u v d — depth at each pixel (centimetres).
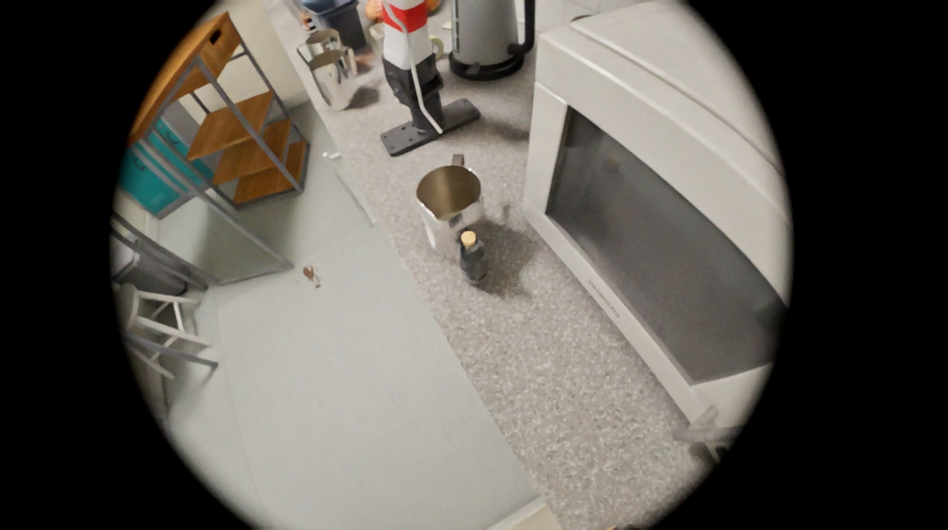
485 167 51.9
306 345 135.8
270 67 206.6
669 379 28.9
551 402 33.1
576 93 22.4
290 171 187.8
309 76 78.4
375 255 154.7
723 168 14.7
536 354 36.0
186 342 145.0
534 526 76.2
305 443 114.7
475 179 38.5
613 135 21.2
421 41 43.1
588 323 36.8
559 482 29.0
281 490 106.0
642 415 30.8
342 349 132.7
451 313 40.0
